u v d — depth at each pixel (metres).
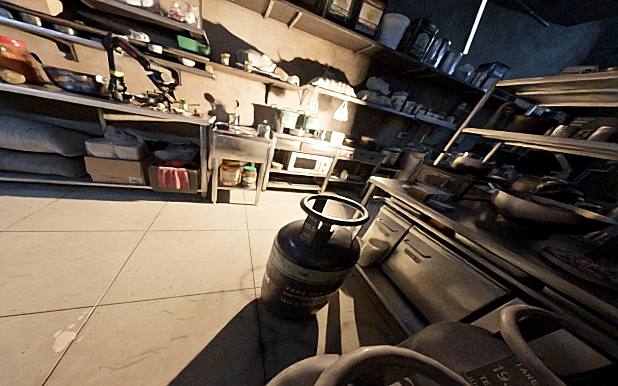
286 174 2.630
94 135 1.809
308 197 0.694
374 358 0.241
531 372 0.278
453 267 0.813
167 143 2.012
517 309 0.375
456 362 0.389
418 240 0.967
